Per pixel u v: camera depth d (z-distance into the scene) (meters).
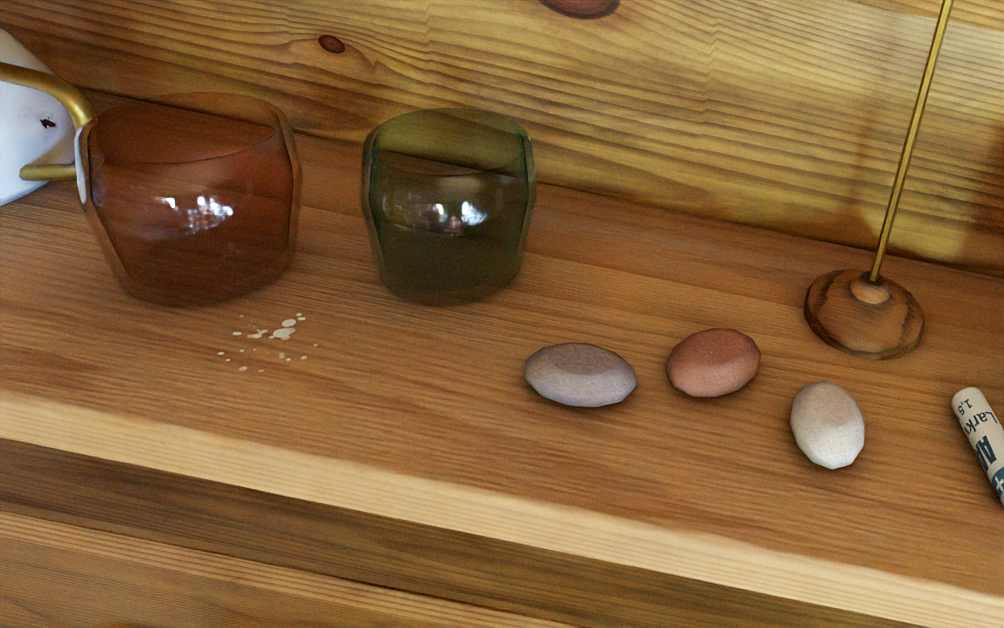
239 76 0.435
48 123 0.353
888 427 0.321
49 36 0.434
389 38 0.418
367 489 0.262
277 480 0.264
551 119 0.430
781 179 0.434
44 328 0.287
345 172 0.415
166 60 0.434
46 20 0.430
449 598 0.630
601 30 0.406
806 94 0.411
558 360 0.301
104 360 0.279
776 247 0.427
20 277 0.307
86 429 0.262
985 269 0.447
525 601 0.609
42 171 0.341
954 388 0.350
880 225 0.441
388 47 0.420
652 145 0.431
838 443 0.290
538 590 0.602
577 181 0.445
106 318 0.296
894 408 0.331
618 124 0.428
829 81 0.407
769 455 0.296
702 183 0.439
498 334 0.327
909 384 0.347
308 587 0.630
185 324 0.301
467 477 0.264
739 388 0.318
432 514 0.265
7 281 0.304
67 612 0.667
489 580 0.602
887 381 0.346
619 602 0.600
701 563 0.264
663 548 0.262
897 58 0.399
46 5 0.426
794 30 0.397
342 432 0.270
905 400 0.337
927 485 0.297
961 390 0.330
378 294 0.336
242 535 0.604
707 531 0.262
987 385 0.356
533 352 0.322
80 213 0.347
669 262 0.396
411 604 0.630
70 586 0.651
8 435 0.266
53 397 0.262
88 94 0.437
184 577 0.632
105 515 0.608
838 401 0.306
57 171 0.340
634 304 0.361
